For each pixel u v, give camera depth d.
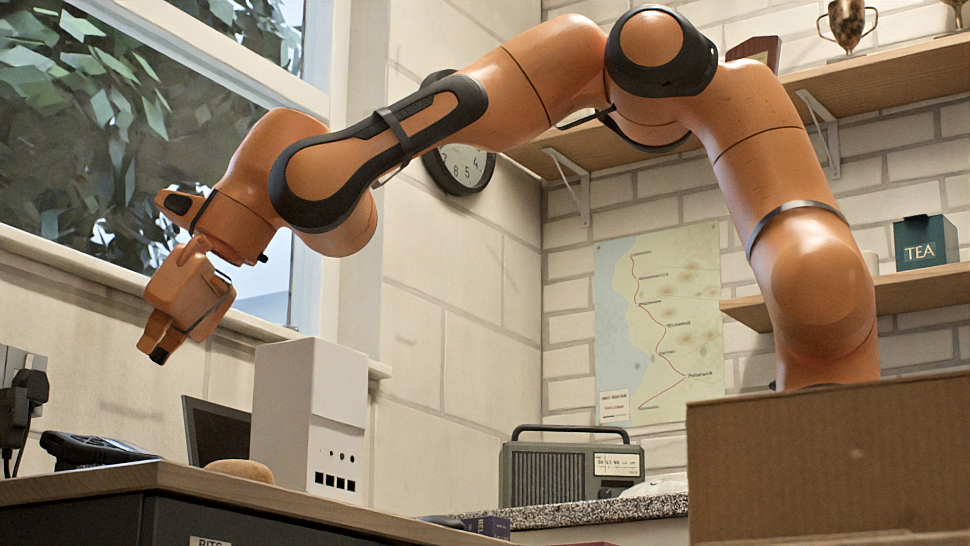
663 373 3.283
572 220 3.514
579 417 3.368
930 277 2.823
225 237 1.725
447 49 3.318
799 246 1.571
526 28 3.639
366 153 1.665
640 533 2.623
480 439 3.191
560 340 3.446
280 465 1.810
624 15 1.702
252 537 1.615
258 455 1.833
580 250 3.480
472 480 3.142
